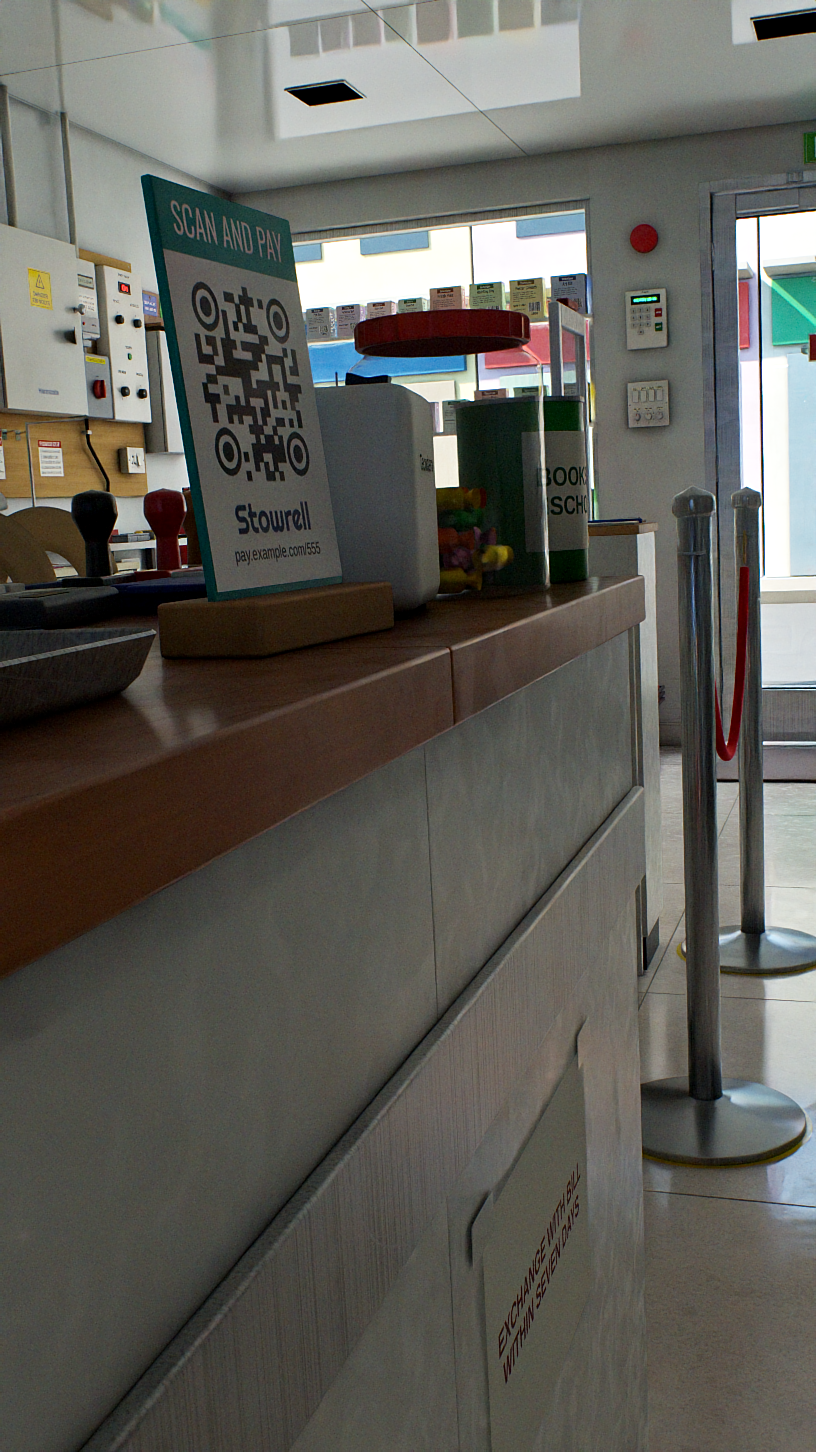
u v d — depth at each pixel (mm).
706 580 2019
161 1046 326
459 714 514
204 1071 347
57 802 263
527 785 663
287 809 365
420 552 632
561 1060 733
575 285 5290
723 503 5292
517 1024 612
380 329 747
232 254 533
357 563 627
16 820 251
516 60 4142
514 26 3845
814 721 5314
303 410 574
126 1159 311
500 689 569
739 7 3776
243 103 4434
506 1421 621
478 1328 582
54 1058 284
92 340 4440
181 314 498
